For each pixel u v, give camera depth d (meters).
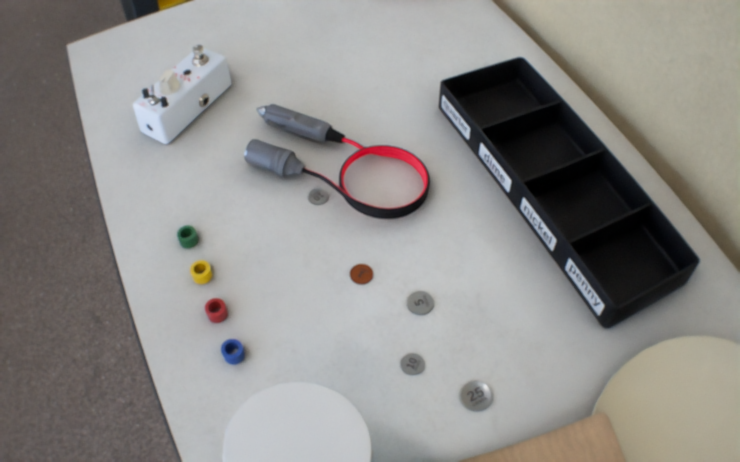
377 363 0.519
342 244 0.586
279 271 0.570
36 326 1.547
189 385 0.507
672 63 0.585
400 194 0.618
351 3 0.796
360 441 0.366
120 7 2.340
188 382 0.509
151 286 0.561
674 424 0.474
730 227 0.585
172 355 0.522
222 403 0.499
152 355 0.522
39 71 2.137
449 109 0.657
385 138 0.659
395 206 0.610
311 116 0.679
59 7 2.373
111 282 1.626
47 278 1.632
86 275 1.638
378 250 0.582
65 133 1.946
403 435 0.483
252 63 0.731
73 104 2.024
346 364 0.519
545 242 0.574
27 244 1.697
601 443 0.450
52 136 1.940
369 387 0.507
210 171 0.637
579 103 0.690
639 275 0.558
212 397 0.501
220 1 0.806
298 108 0.686
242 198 0.617
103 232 1.719
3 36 2.284
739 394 0.485
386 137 0.660
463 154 0.646
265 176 0.632
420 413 0.494
